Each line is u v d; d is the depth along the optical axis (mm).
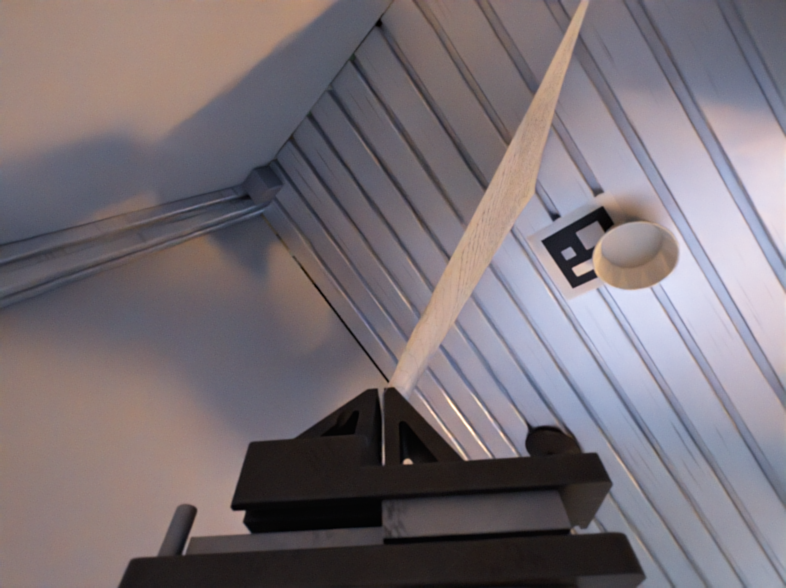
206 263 511
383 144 469
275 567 75
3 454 310
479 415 603
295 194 565
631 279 393
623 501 555
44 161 283
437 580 70
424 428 126
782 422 412
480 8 366
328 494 85
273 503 86
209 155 429
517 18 355
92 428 356
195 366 446
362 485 86
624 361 459
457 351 565
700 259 388
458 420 629
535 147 299
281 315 562
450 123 424
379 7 389
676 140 345
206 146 409
